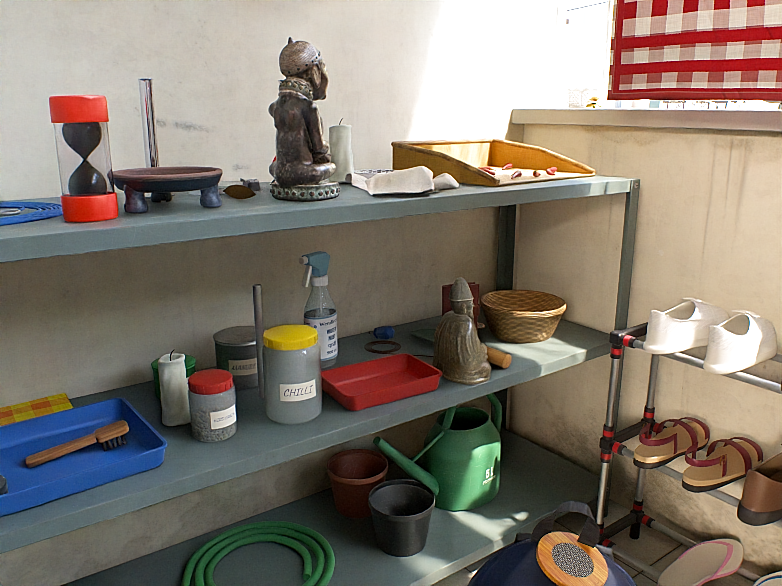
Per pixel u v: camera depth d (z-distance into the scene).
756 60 1.069
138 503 0.910
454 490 1.500
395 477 1.659
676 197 1.455
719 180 1.370
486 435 1.524
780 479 1.221
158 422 1.113
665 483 1.588
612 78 1.290
